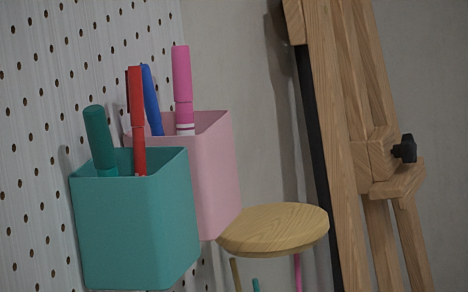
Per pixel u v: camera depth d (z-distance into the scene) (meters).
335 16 1.567
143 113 1.066
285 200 1.589
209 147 1.103
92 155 1.006
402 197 1.564
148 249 1.014
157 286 1.020
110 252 1.025
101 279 1.034
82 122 1.050
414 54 1.913
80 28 1.050
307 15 1.489
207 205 1.105
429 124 1.936
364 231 1.921
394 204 1.745
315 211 1.261
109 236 1.021
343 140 1.512
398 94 1.937
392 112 1.719
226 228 1.245
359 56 1.606
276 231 1.222
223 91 1.404
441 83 1.914
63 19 1.024
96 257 1.030
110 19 1.101
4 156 0.937
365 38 1.661
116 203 1.011
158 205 1.006
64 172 1.020
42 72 0.991
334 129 1.498
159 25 1.197
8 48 0.945
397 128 1.733
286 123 1.598
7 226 0.939
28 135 0.969
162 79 1.198
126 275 1.026
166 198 1.018
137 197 1.004
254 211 1.281
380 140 1.583
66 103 1.025
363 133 1.597
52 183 1.002
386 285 1.644
